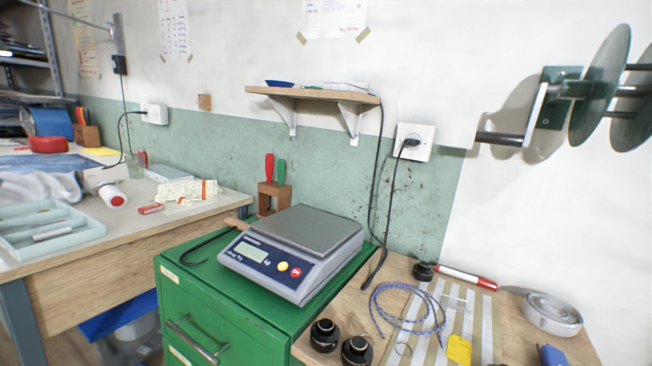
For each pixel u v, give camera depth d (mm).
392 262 695
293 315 485
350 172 787
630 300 521
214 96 1030
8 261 523
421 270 618
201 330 570
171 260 614
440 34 596
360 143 752
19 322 543
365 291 570
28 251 528
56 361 961
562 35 495
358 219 806
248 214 1070
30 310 553
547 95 511
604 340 555
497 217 612
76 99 1648
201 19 981
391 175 723
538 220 572
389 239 766
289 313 488
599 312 550
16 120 1679
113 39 1269
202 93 1064
